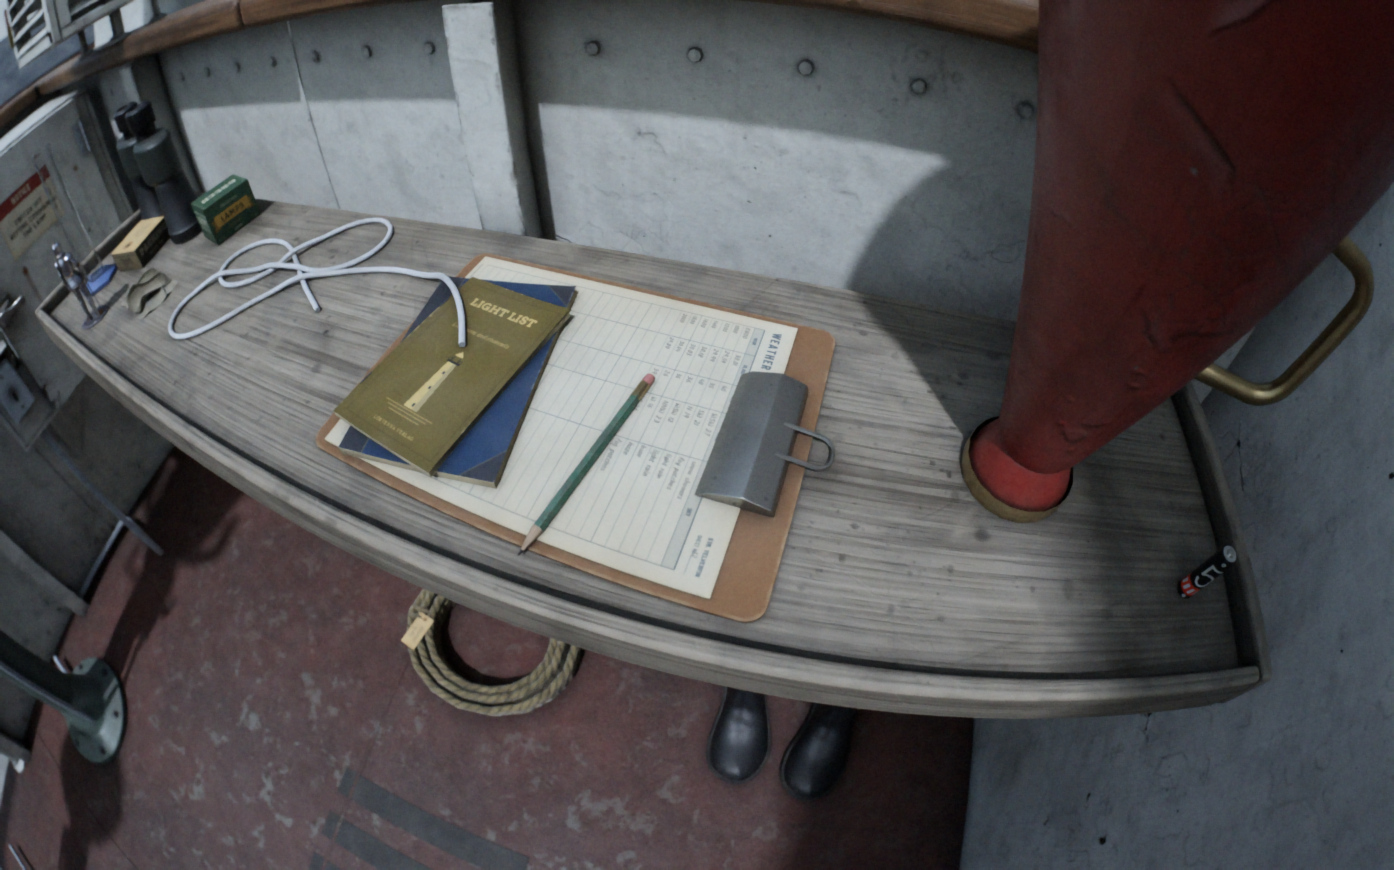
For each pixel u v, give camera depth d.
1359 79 0.082
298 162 0.604
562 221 0.583
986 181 0.458
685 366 0.400
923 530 0.316
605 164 0.528
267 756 0.662
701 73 0.452
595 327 0.423
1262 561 0.362
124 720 0.546
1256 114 0.112
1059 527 0.315
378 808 0.661
